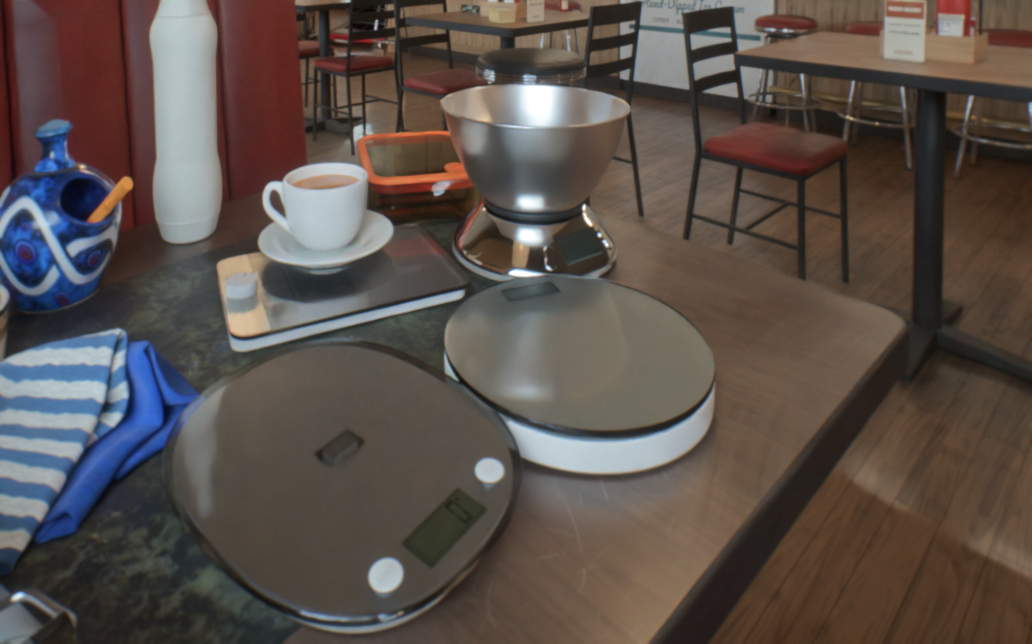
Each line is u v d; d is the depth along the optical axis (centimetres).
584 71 219.3
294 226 74.7
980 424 185.8
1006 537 151.8
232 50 143.8
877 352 62.2
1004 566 145.0
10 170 117.3
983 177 373.9
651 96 571.3
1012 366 204.6
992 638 130.6
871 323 66.8
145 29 132.2
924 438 180.3
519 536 43.2
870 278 263.3
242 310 65.8
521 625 37.8
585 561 41.5
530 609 38.6
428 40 403.3
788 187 359.1
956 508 158.9
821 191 353.3
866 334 65.0
